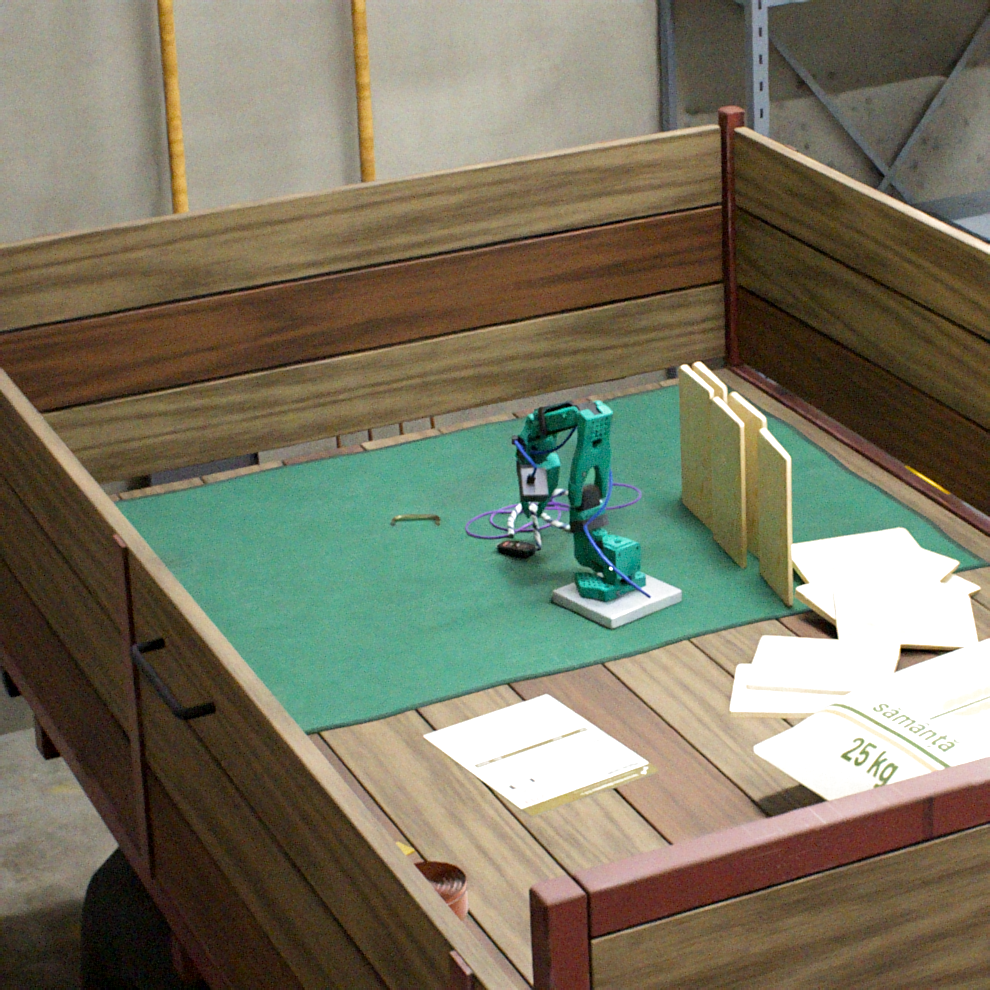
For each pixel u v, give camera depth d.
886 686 3.879
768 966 2.546
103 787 3.931
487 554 4.703
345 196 5.054
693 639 4.378
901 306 4.871
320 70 6.169
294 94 6.156
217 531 4.831
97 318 4.908
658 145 5.308
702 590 4.542
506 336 5.266
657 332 5.407
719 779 3.957
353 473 5.053
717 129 5.355
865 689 3.882
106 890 4.010
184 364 4.997
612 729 4.108
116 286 4.906
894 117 6.850
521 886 3.705
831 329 5.111
